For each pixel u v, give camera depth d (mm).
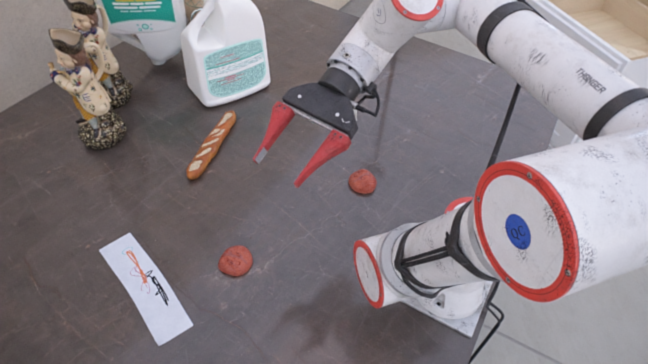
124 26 1242
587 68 488
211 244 976
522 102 1383
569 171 337
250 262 939
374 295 756
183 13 1294
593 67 487
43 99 1251
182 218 1016
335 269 955
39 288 883
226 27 1140
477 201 414
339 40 1546
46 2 1414
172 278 916
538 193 337
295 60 1451
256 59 1253
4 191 1033
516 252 377
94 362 798
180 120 1229
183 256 952
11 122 1183
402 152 1203
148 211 1022
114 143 1139
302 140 1208
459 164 1187
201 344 832
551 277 344
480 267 475
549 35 534
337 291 922
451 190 1124
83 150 1133
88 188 1055
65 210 1009
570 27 1714
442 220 549
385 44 689
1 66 1372
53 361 794
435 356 846
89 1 1088
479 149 1230
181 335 841
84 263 925
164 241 973
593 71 484
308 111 698
